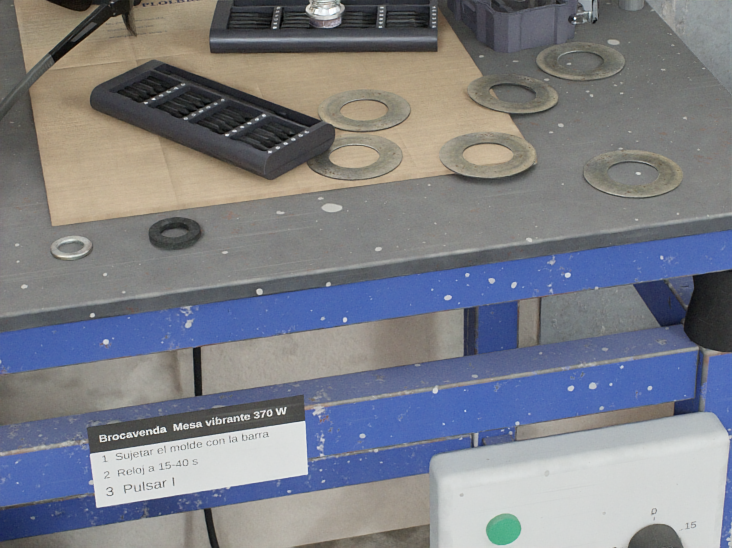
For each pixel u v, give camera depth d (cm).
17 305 102.3
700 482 117.8
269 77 125.3
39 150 117.8
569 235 107.3
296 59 127.6
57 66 127.7
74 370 182.8
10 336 104.1
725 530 124.2
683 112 120.1
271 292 104.6
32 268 105.6
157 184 112.9
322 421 113.1
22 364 105.2
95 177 113.9
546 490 115.3
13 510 175.5
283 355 187.4
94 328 105.0
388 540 200.7
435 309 109.5
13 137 119.5
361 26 128.8
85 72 126.7
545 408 116.5
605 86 123.7
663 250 111.0
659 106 121.0
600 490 116.2
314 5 127.0
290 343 186.8
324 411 112.8
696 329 116.7
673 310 122.9
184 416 110.6
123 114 118.9
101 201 111.3
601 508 117.0
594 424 200.9
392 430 114.7
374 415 113.8
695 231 109.0
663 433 116.7
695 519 119.3
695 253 111.7
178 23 133.3
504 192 111.8
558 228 108.0
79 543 193.7
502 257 106.9
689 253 111.6
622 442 116.0
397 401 113.6
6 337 104.0
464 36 131.0
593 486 115.9
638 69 125.8
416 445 182.3
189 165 114.9
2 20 135.5
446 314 189.2
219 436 111.9
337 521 199.9
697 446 116.3
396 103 121.1
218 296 104.0
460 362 116.0
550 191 111.7
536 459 114.8
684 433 116.6
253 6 131.0
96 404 185.4
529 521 116.2
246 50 128.0
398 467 183.2
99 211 110.3
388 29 127.2
